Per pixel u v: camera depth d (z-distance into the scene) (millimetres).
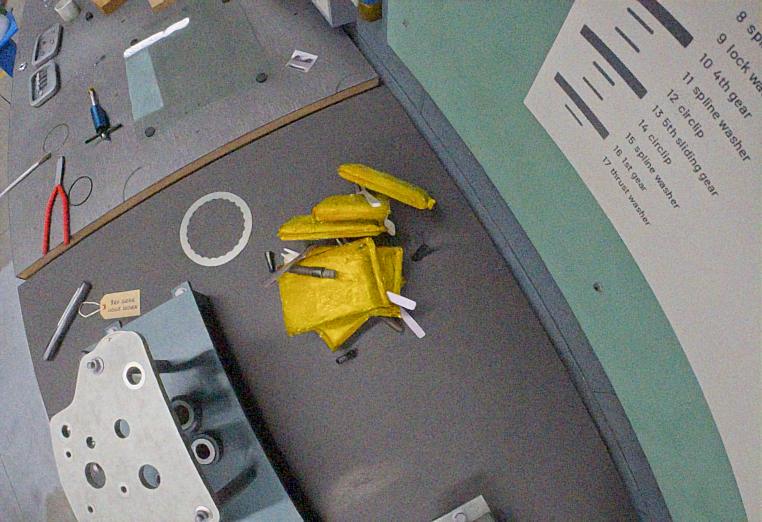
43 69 552
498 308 454
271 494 352
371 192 489
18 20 1866
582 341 402
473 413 422
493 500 395
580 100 200
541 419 420
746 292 143
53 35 586
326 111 521
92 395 260
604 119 190
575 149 227
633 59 150
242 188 489
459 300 456
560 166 255
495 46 247
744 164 120
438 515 390
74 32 588
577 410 422
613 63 163
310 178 493
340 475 401
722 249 150
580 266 290
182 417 412
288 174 494
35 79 551
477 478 402
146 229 472
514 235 446
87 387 262
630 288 240
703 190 148
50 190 488
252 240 470
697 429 214
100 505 236
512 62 241
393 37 387
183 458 252
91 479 247
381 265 414
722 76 111
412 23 333
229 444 365
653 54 138
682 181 159
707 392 193
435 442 413
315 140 508
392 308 379
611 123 187
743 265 140
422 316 450
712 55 110
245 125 514
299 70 541
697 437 216
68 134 515
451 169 523
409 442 413
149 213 478
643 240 206
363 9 385
